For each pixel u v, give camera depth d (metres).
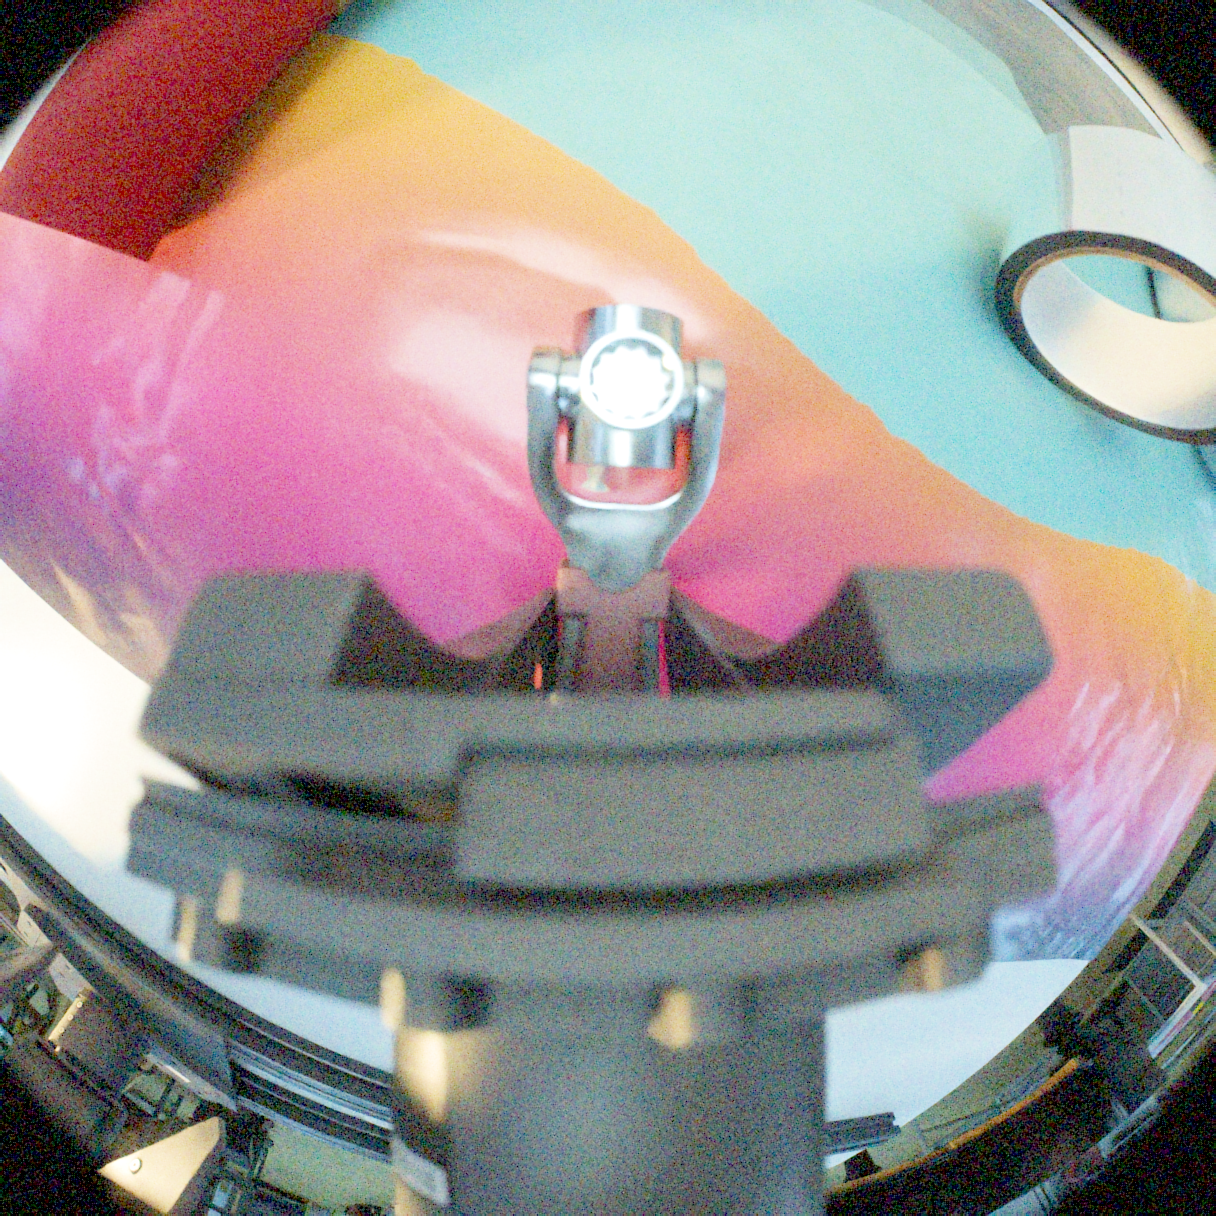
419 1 0.106
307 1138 1.763
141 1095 1.385
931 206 0.136
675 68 0.122
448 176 0.132
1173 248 0.051
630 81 0.124
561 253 0.141
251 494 0.153
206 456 0.149
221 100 0.084
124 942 0.196
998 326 0.147
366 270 0.139
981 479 0.159
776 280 0.144
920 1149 2.281
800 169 0.134
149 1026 0.184
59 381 0.134
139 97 0.057
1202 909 1.435
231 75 0.078
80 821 0.185
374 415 0.150
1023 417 0.155
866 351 0.150
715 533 0.162
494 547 0.161
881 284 0.144
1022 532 0.166
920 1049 0.254
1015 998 0.252
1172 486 0.162
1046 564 0.169
